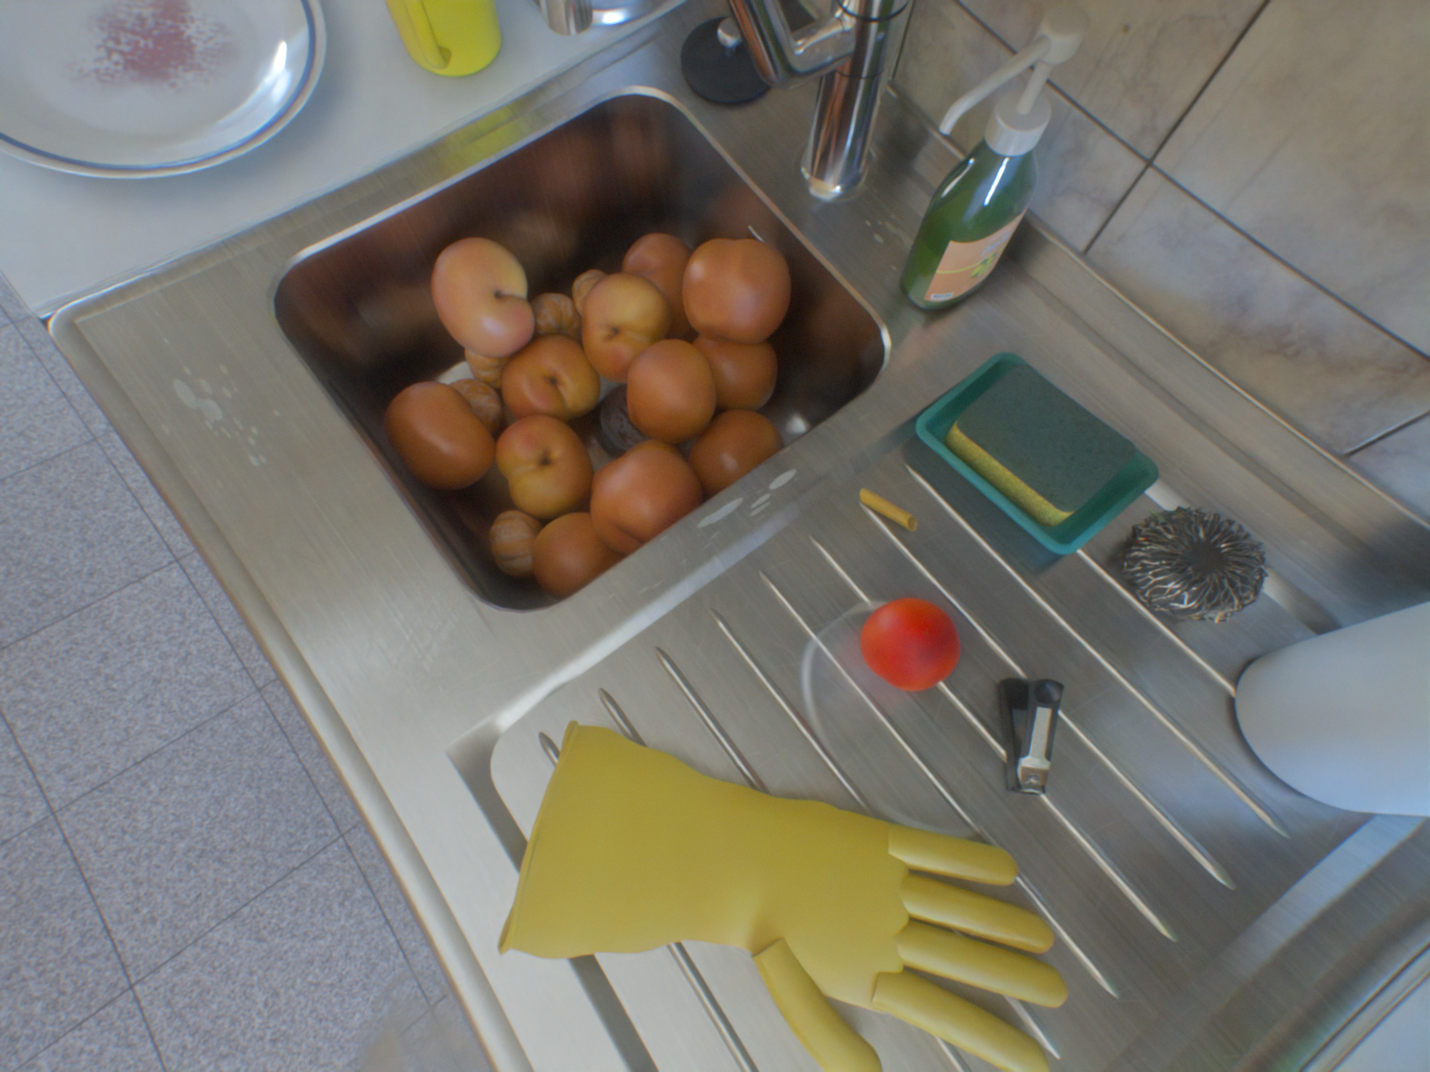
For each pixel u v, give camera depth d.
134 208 0.570
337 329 0.620
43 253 0.554
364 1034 1.181
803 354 0.661
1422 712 0.353
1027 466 0.475
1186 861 0.434
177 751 1.318
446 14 0.577
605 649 0.468
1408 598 0.480
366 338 0.647
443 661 0.461
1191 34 0.414
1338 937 0.418
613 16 0.633
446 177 0.590
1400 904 0.424
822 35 0.477
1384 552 0.484
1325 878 0.430
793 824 0.407
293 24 0.606
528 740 0.451
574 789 0.407
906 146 0.588
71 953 1.223
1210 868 0.432
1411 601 0.479
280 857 1.261
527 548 0.605
